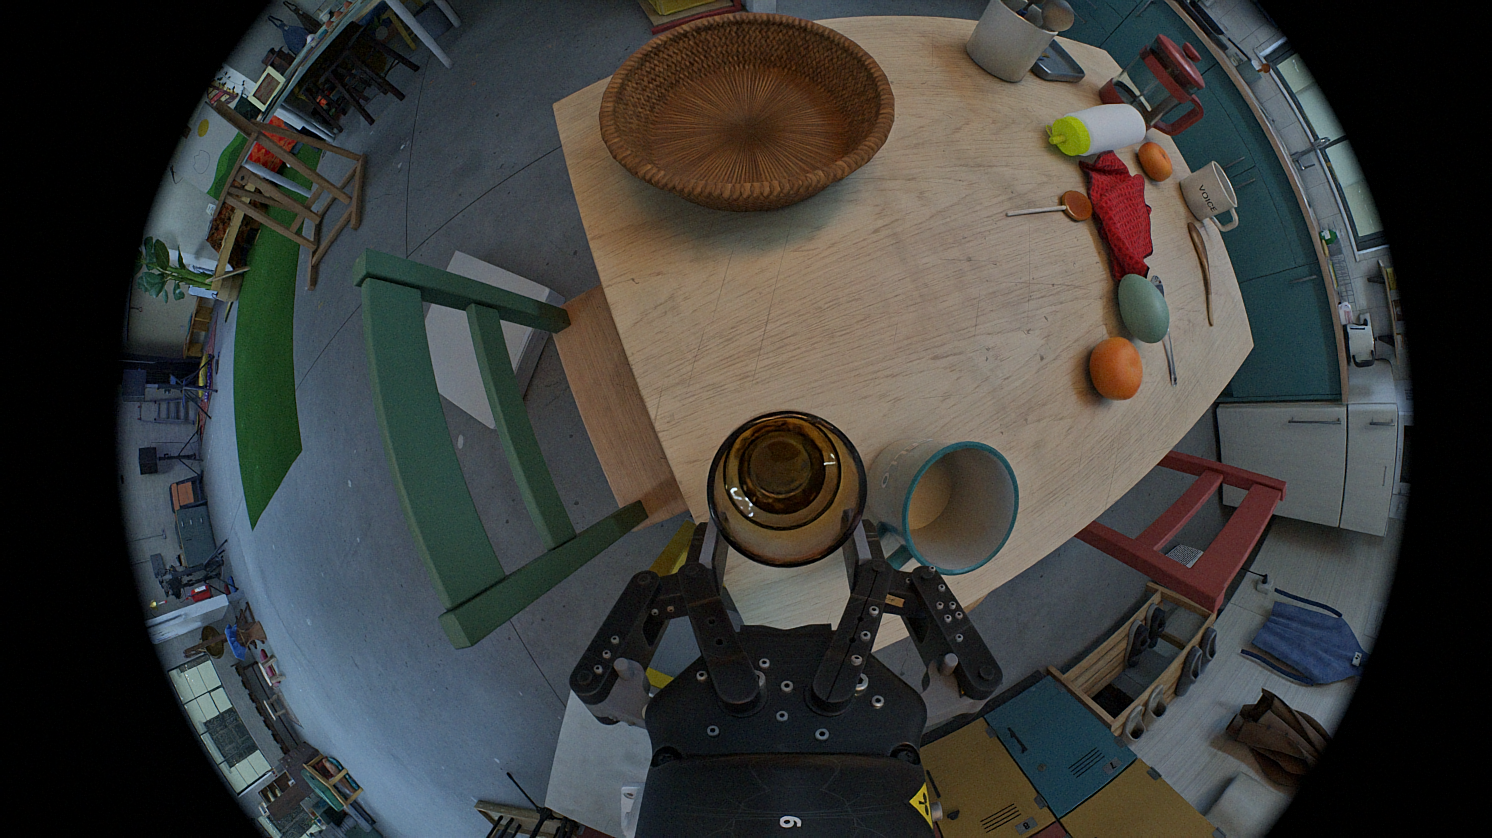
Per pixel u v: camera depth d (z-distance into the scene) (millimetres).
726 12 1000
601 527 458
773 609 299
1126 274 292
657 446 585
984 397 297
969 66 291
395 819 1098
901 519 206
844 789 51
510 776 1037
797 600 299
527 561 1043
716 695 94
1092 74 289
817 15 1011
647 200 294
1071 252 294
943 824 615
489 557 276
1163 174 261
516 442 376
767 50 255
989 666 91
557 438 1037
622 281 295
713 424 297
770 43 247
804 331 296
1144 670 926
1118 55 625
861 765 57
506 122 1018
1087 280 295
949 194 294
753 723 87
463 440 1037
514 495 1039
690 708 91
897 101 292
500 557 1043
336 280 1024
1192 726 438
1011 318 296
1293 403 494
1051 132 292
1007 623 1048
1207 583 241
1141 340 273
